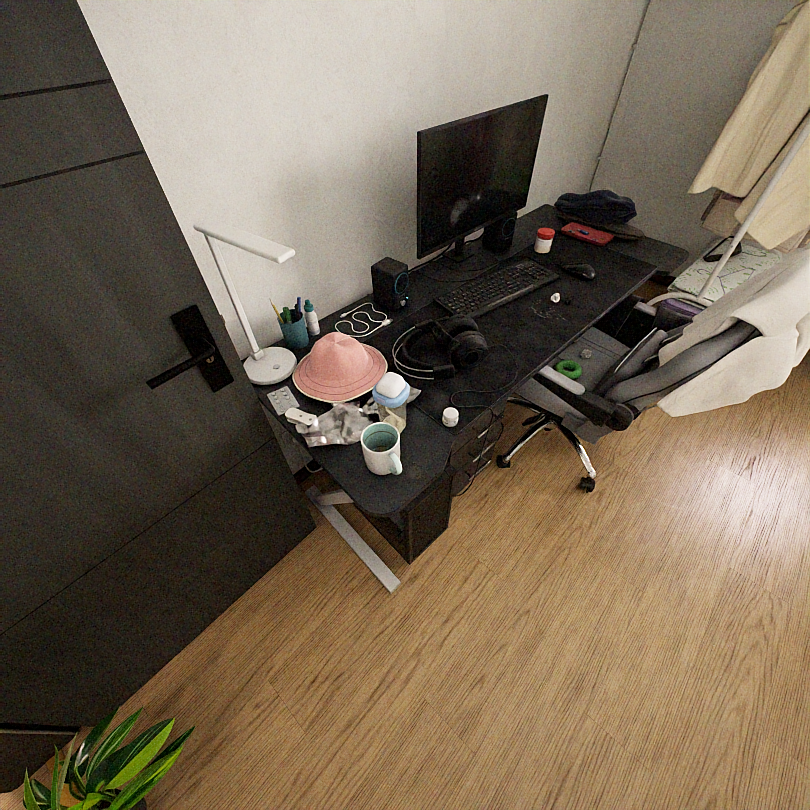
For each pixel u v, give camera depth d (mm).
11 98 450
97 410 697
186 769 1095
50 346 597
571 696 1188
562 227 1594
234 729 1151
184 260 680
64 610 858
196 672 1246
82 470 731
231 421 944
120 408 726
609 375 1282
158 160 764
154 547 963
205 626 1312
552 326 1189
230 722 1162
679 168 2277
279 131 906
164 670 1251
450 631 1310
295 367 1080
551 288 1328
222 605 1325
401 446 905
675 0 1924
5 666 819
